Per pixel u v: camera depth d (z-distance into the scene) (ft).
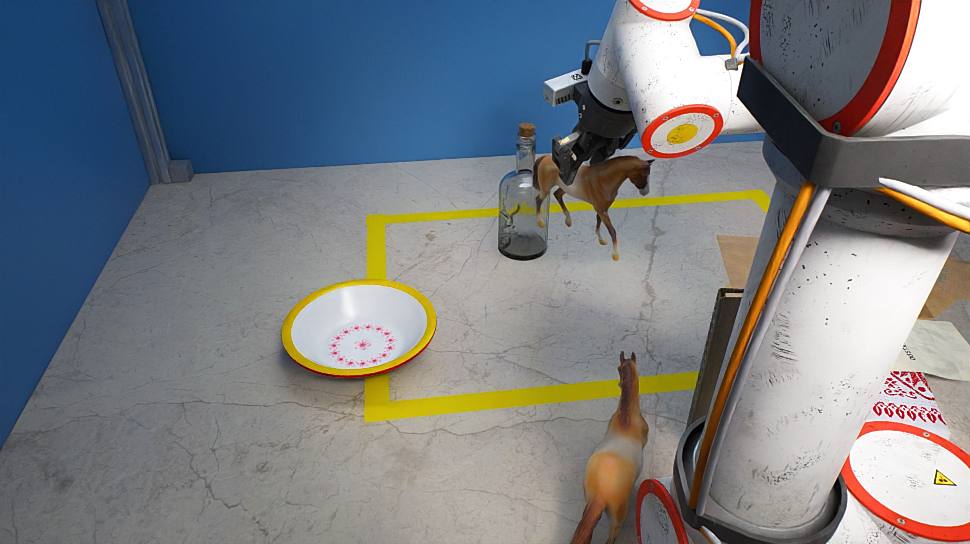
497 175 4.878
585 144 2.918
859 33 0.915
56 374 3.225
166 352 3.348
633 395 2.445
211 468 2.769
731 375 1.231
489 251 4.070
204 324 3.523
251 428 2.943
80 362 3.292
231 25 4.397
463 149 5.070
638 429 2.403
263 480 2.719
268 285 3.800
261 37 4.460
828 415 1.339
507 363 3.269
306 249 4.099
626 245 4.115
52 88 3.511
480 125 4.982
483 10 4.535
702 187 4.713
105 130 4.110
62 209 3.520
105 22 4.177
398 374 3.212
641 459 2.347
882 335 1.218
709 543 1.635
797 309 1.242
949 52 0.856
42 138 3.375
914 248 1.104
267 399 3.084
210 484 2.705
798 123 1.011
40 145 3.352
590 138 2.890
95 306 3.652
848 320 1.202
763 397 1.383
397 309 3.483
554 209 4.474
